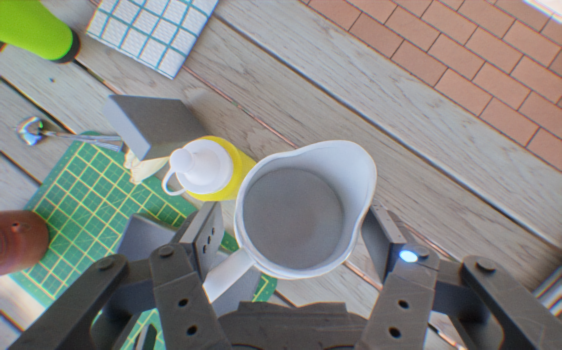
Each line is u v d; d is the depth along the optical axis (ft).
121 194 1.181
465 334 0.272
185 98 1.201
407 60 3.587
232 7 1.215
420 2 3.627
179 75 1.210
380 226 0.348
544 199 1.081
